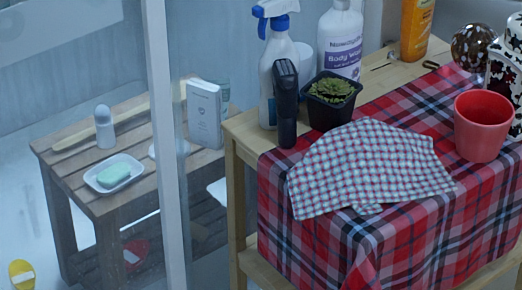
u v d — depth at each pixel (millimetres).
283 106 1739
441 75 1982
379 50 2053
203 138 2271
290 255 1839
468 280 1993
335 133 1758
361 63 2017
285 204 1778
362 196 1683
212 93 2177
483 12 3084
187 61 2825
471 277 2000
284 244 1841
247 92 2617
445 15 3281
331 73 1849
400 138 1765
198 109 2226
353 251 1663
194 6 2665
